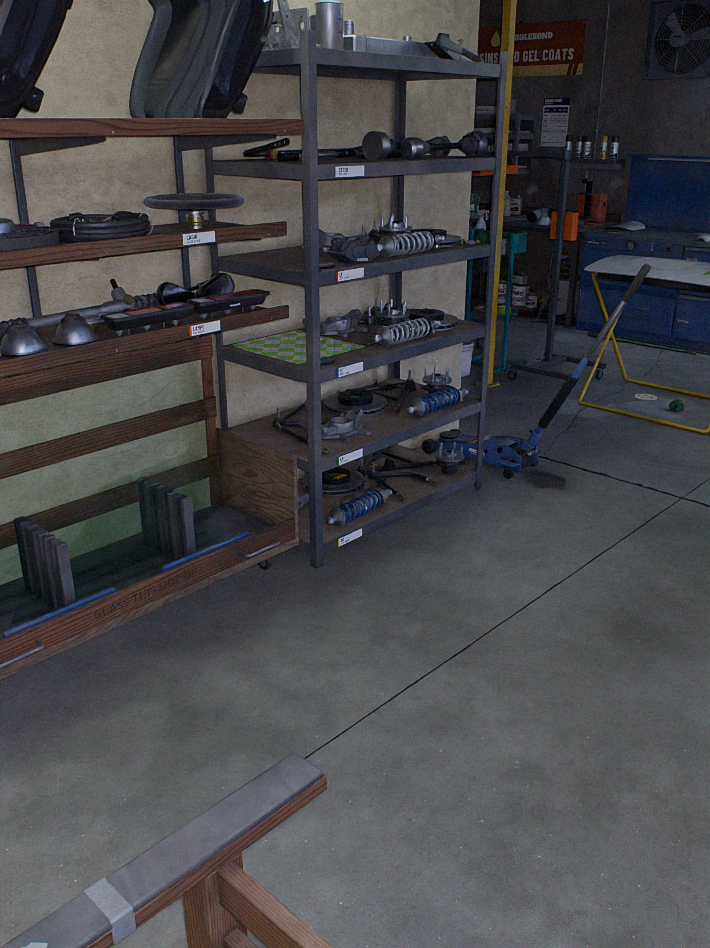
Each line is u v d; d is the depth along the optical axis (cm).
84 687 278.3
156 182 318.3
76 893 203.2
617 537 380.5
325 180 379.6
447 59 329.1
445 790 235.6
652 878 207.6
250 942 166.7
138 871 153.1
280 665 290.1
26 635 266.2
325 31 301.3
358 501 376.1
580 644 302.1
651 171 748.4
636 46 730.8
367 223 406.5
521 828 222.8
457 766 244.5
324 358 334.0
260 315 306.3
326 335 377.2
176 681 281.5
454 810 228.7
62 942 139.4
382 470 424.6
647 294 742.2
